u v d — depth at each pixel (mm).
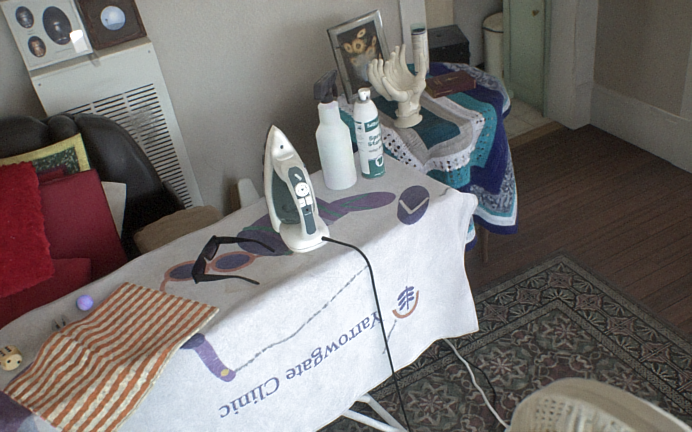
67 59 2262
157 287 1558
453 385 2330
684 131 3099
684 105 3053
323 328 1571
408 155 2276
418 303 1764
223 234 1696
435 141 2260
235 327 1416
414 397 2312
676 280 2599
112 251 1877
